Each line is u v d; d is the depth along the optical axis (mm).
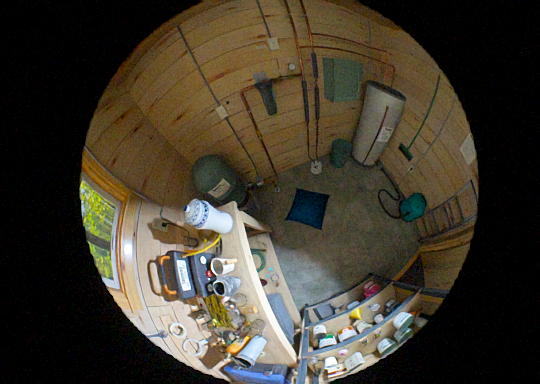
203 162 813
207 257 461
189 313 252
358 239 1109
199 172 793
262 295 452
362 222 1188
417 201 691
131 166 297
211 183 849
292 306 747
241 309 333
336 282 932
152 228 389
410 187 951
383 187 1297
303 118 1111
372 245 1013
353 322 342
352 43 321
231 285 341
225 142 1054
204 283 336
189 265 377
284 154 1504
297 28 265
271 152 1401
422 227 711
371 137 1054
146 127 416
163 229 457
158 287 206
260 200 1652
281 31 291
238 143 1127
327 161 1719
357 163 1580
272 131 1148
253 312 321
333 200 1421
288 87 775
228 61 436
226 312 335
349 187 1445
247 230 1479
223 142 1044
